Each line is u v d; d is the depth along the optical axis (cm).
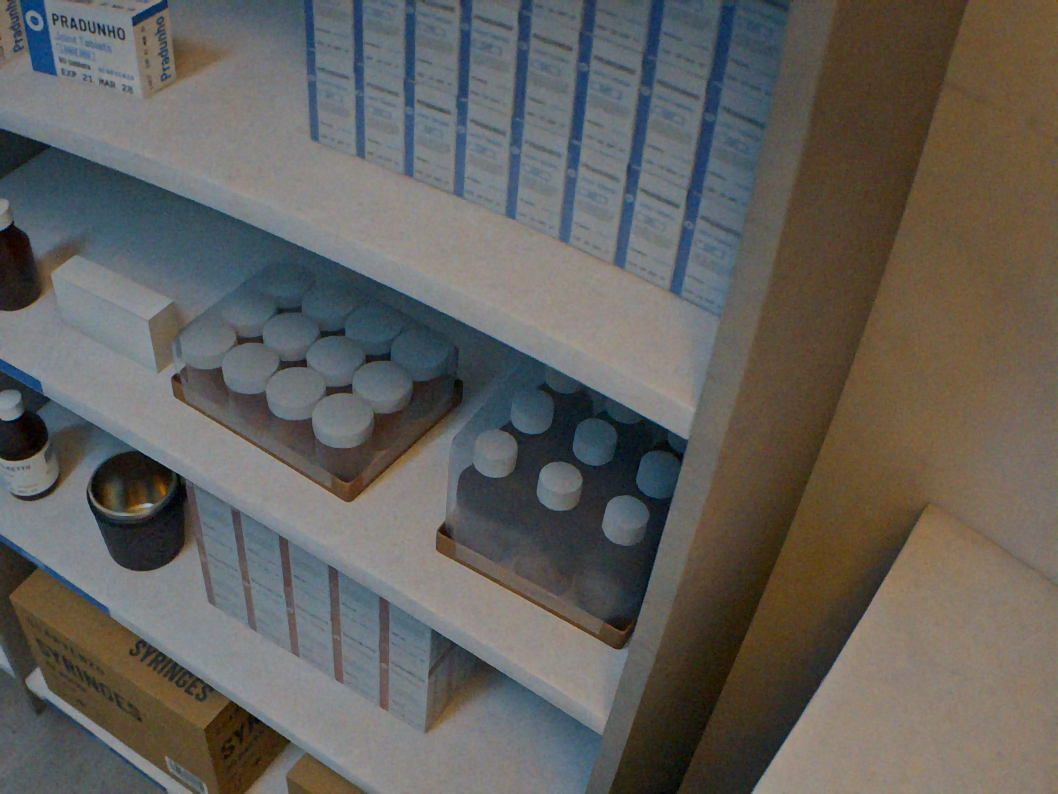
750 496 72.1
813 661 109.2
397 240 63.8
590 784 91.2
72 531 135.4
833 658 107.0
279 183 66.6
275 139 69.0
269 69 73.5
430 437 96.1
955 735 76.1
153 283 106.0
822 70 38.1
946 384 77.0
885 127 51.2
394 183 66.4
